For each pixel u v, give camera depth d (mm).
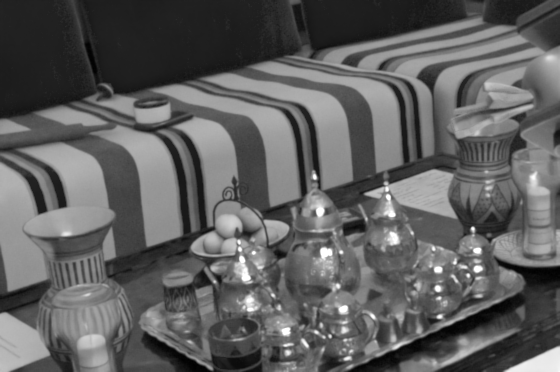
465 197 1848
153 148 2450
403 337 1525
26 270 2305
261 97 2826
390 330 1514
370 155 2789
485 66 2918
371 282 1731
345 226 1989
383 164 2825
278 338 1400
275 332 1401
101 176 2368
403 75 2921
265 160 2602
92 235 1397
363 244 1731
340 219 1590
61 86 2920
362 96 2773
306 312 1641
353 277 1588
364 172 2790
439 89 2920
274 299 1473
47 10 2900
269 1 3276
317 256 1570
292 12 3378
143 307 1725
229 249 1838
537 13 420
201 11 3109
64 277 1426
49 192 2303
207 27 3115
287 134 2628
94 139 2519
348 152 2743
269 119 2621
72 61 2950
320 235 1567
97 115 2786
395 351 1489
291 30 3356
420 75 2997
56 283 1437
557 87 405
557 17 416
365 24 3446
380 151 2808
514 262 1696
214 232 1892
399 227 1687
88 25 3009
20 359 1578
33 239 1400
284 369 1402
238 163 2560
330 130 2699
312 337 1553
